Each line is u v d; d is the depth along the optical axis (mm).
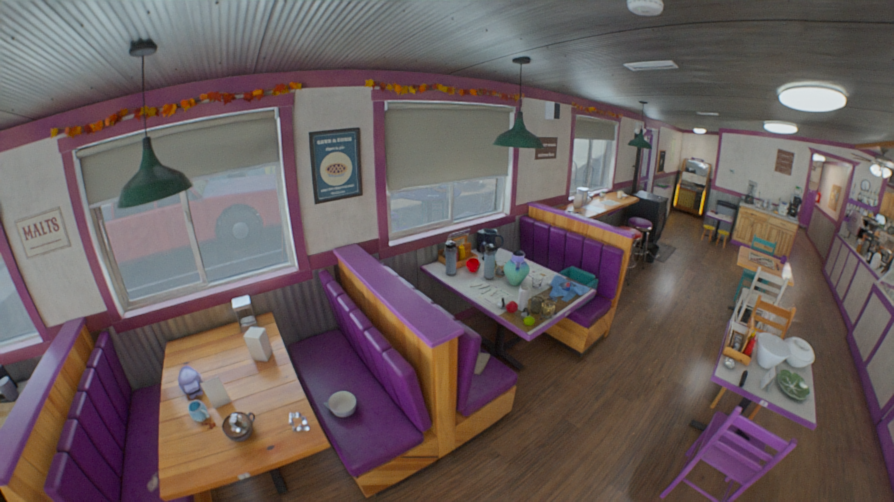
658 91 2456
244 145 1531
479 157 2687
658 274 3963
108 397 912
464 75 2269
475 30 1275
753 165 4697
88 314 1033
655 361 2392
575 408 2032
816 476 842
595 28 1167
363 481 1254
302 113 1679
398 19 1082
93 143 897
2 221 561
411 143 2243
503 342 2611
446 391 1409
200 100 1254
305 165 1797
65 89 571
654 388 2096
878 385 1019
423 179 2403
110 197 1058
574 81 2428
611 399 2067
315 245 1995
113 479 644
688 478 1282
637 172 4863
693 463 1098
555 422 1930
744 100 2064
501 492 1452
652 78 1983
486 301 2100
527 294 1938
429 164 2394
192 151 1337
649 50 1357
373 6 938
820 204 4877
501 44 1508
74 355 817
